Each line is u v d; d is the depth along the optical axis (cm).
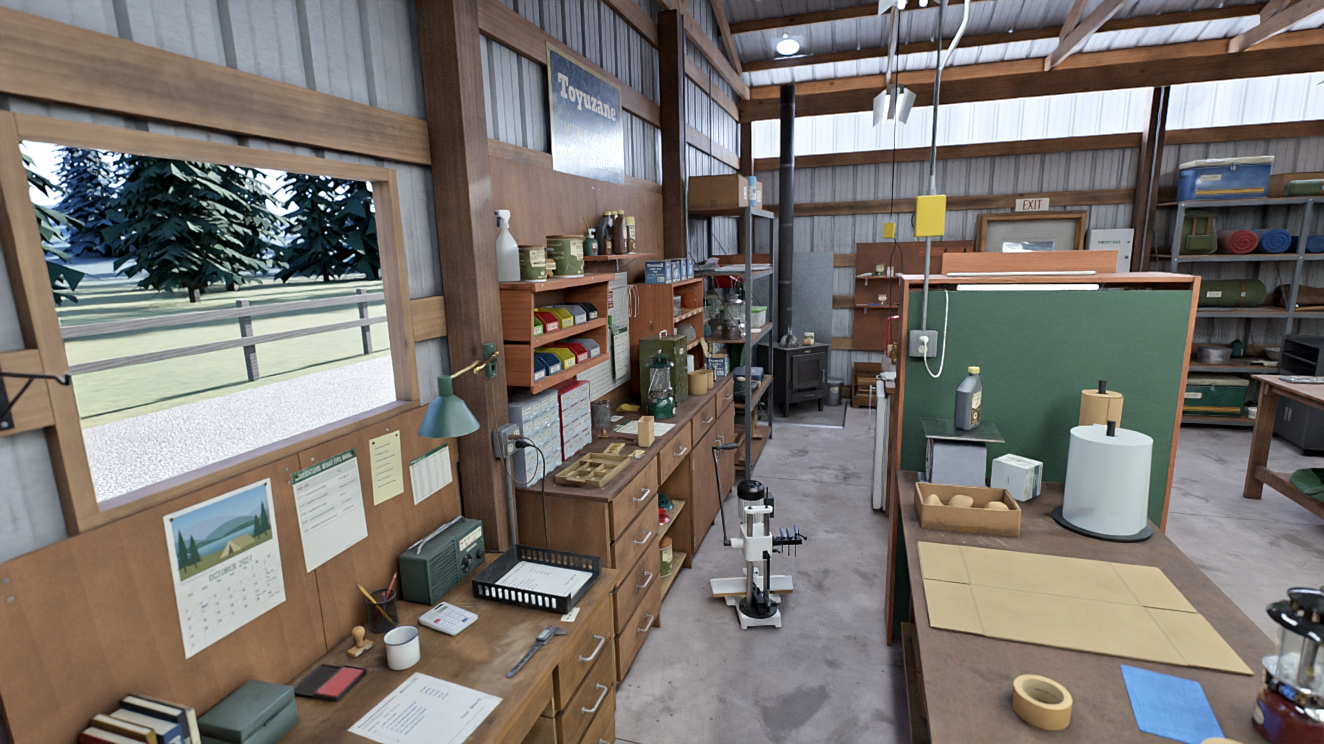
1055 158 635.2
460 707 152.6
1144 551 192.5
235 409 789.9
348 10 180.5
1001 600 167.3
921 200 160.0
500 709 151.7
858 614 313.8
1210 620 157.7
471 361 221.2
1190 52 583.9
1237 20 554.9
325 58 173.5
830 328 717.3
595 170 337.3
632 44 393.6
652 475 282.4
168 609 134.0
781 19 587.3
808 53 640.3
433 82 204.7
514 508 243.2
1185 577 177.5
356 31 183.5
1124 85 589.3
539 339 238.7
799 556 373.1
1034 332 245.6
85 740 117.7
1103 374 241.2
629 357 387.3
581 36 324.6
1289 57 550.3
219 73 141.7
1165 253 619.6
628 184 385.0
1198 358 593.0
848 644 290.7
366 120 183.3
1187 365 232.4
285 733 145.5
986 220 650.6
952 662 144.6
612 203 358.8
